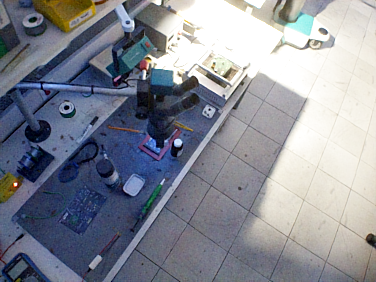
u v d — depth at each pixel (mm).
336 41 2900
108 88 803
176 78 1330
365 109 2484
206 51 1329
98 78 1237
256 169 2028
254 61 1461
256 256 1731
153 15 1335
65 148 1079
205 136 1194
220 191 1905
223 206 1856
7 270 807
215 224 1791
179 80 1326
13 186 942
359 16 3241
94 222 962
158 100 832
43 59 650
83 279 872
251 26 1596
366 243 1865
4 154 1029
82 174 1037
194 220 1784
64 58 1093
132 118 1184
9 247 875
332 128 2317
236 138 2129
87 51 1166
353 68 2732
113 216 981
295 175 2049
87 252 912
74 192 1001
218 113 1263
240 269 1680
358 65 2770
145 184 1053
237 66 1296
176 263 1647
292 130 2244
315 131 2275
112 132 1139
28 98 1011
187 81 823
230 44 1445
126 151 1107
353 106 2476
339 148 2226
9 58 621
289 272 1709
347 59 2785
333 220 1919
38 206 958
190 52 1419
